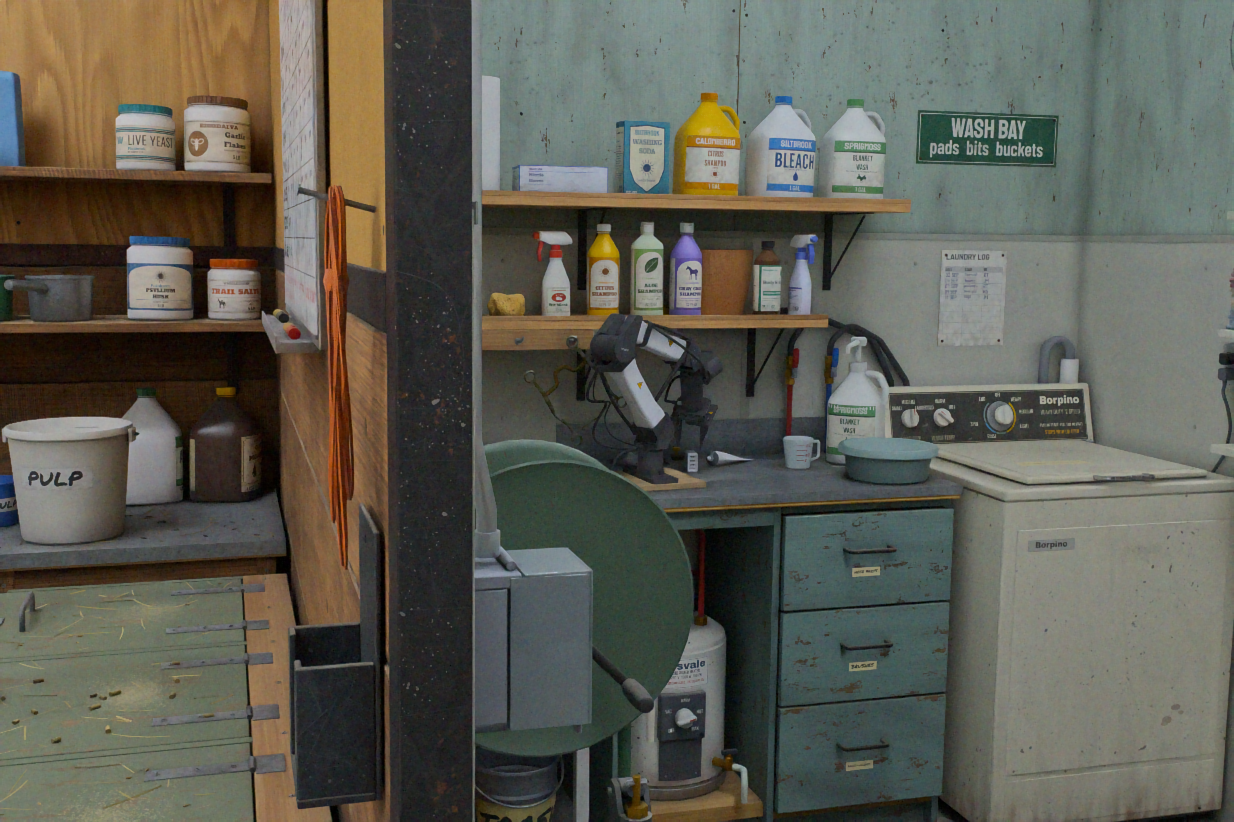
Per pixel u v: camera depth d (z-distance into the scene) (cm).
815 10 366.5
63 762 176.5
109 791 167.4
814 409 380.6
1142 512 328.8
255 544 278.9
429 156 100.2
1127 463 344.1
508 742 198.4
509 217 349.7
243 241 331.7
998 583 321.4
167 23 320.7
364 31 118.1
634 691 191.4
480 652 111.1
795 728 327.0
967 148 384.5
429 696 105.4
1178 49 358.6
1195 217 353.6
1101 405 391.8
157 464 313.5
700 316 335.0
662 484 319.1
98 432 271.8
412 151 99.8
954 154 383.6
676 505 310.0
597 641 200.7
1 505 287.9
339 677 112.7
